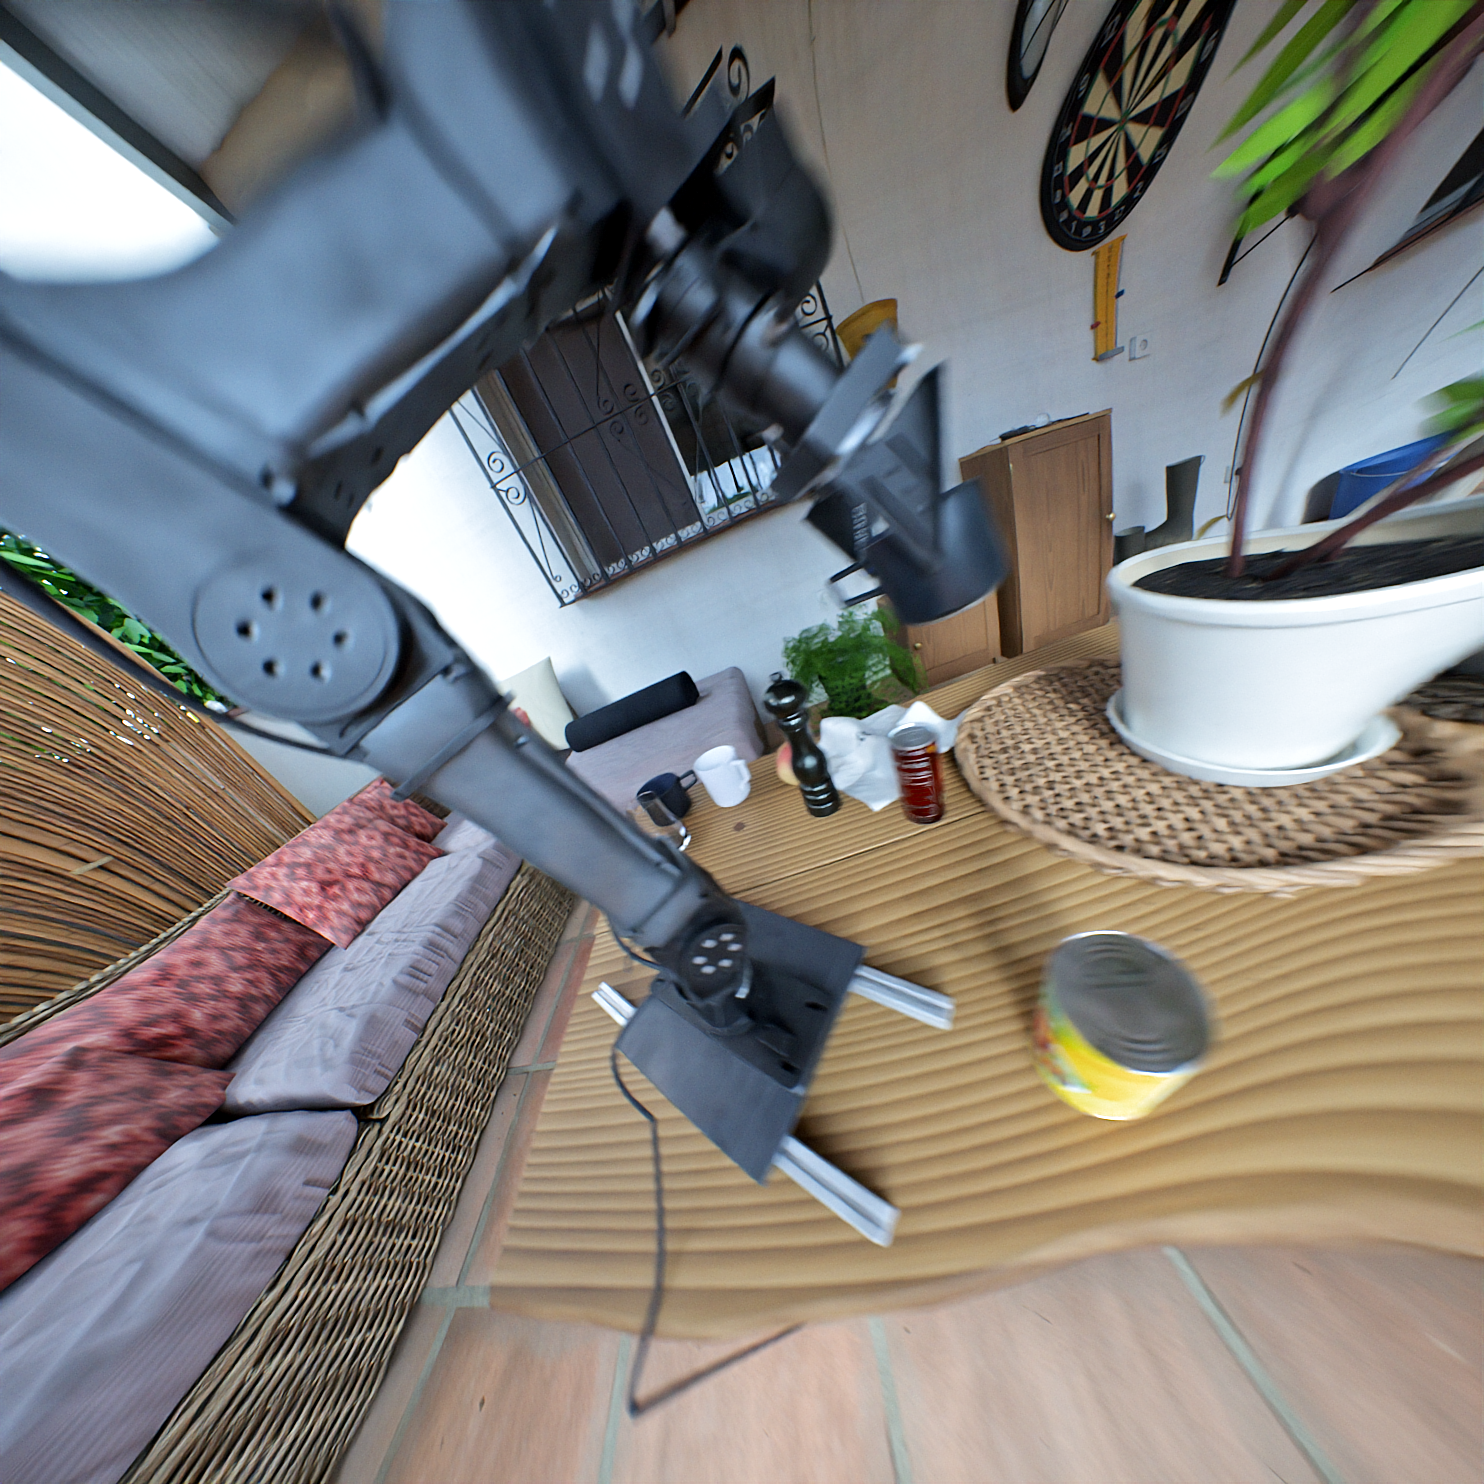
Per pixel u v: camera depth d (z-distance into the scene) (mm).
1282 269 1157
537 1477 396
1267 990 193
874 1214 186
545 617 1785
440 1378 483
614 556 1813
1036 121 966
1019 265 1132
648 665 1945
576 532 1736
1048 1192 173
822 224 157
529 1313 204
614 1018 360
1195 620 244
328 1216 498
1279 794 264
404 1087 691
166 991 685
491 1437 428
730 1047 283
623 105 104
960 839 401
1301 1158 146
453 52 90
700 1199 231
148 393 80
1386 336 1275
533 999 1113
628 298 165
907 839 431
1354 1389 299
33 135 962
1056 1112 200
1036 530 1321
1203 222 1087
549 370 1391
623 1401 411
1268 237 1118
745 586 1769
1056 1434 313
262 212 83
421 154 92
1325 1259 329
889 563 225
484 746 153
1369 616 177
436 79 90
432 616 163
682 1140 267
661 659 1932
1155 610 270
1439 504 219
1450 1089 149
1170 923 250
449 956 886
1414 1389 297
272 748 1287
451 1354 497
